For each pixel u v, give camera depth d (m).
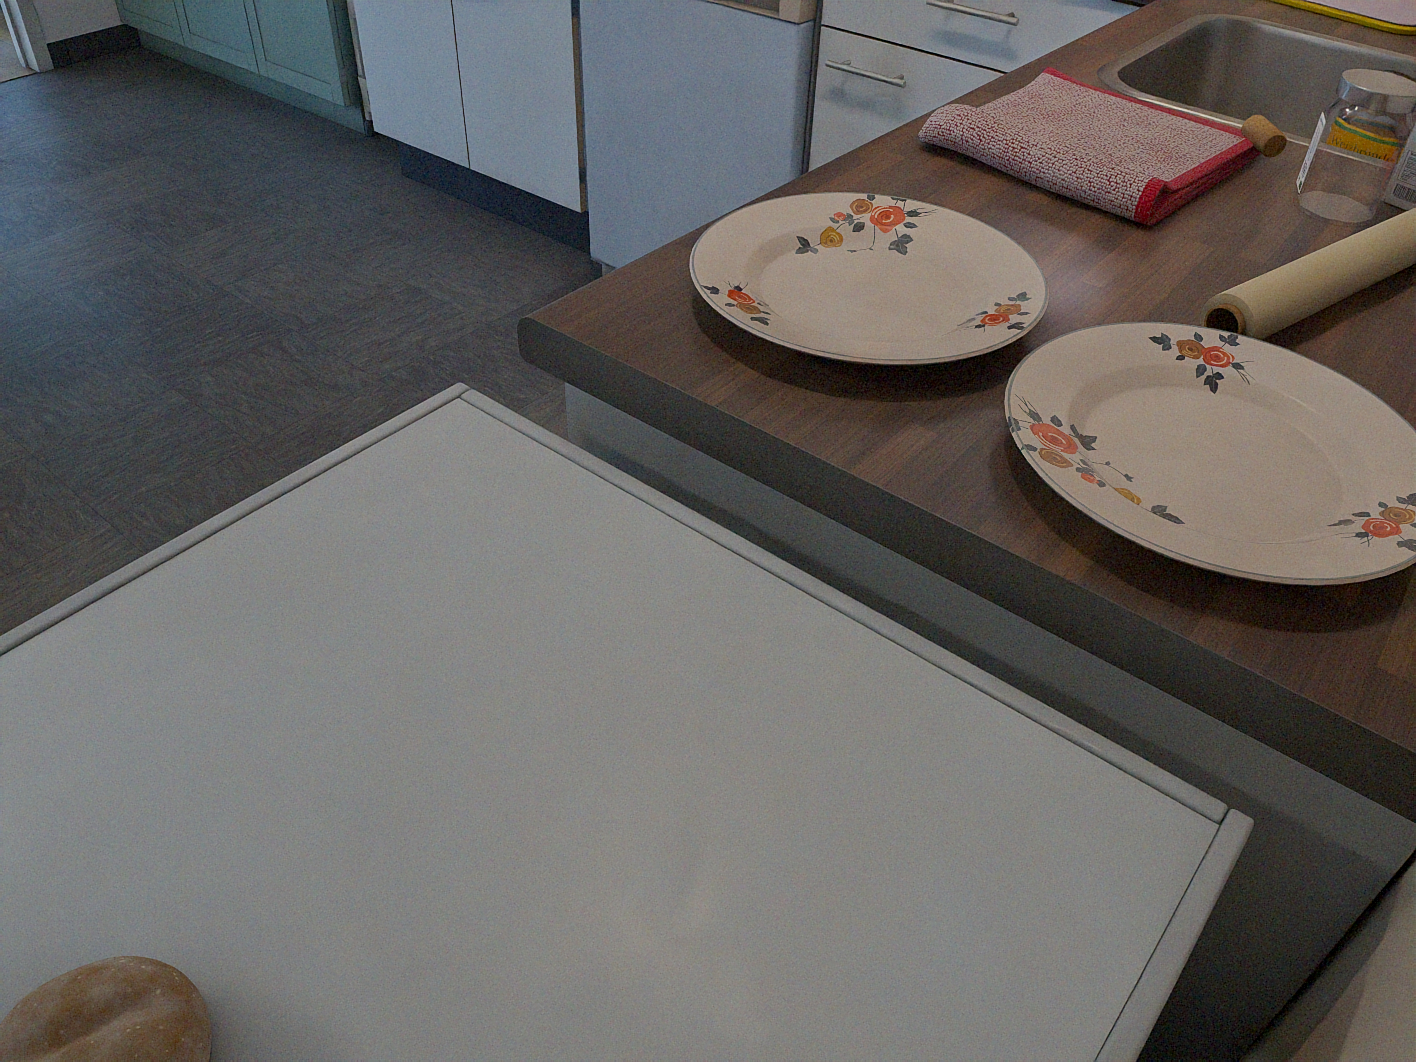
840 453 0.613
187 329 2.404
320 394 2.220
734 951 0.440
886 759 0.517
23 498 1.943
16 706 0.523
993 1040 0.414
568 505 0.654
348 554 0.615
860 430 0.631
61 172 3.057
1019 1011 0.423
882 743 0.524
